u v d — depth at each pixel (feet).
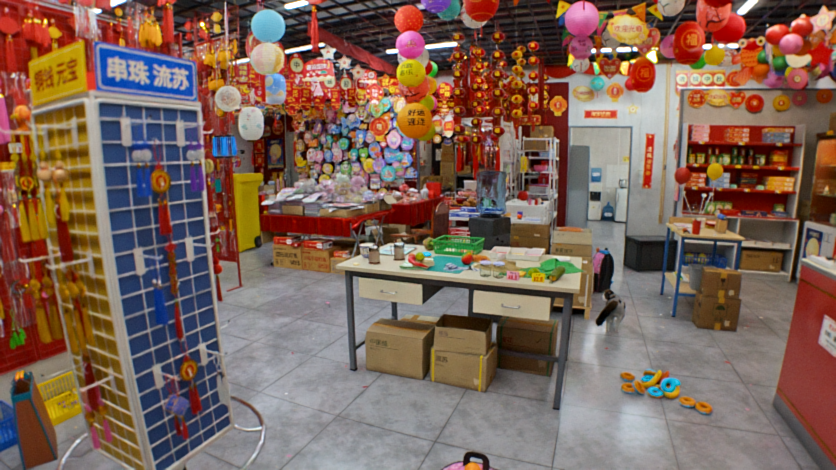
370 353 9.370
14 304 6.876
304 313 13.184
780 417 6.843
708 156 16.666
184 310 3.449
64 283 3.150
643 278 16.522
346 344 10.895
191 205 3.455
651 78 17.154
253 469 6.114
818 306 6.070
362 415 7.691
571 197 28.956
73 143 2.715
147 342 3.119
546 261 8.665
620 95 23.237
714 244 13.320
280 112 31.664
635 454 6.259
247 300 14.409
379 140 25.348
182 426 3.178
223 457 6.352
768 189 15.552
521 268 8.448
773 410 7.074
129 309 2.965
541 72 19.379
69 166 2.811
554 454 6.421
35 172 2.836
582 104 24.219
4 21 6.252
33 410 5.698
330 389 8.626
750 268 16.124
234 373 9.192
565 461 6.235
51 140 2.871
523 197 20.575
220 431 3.863
